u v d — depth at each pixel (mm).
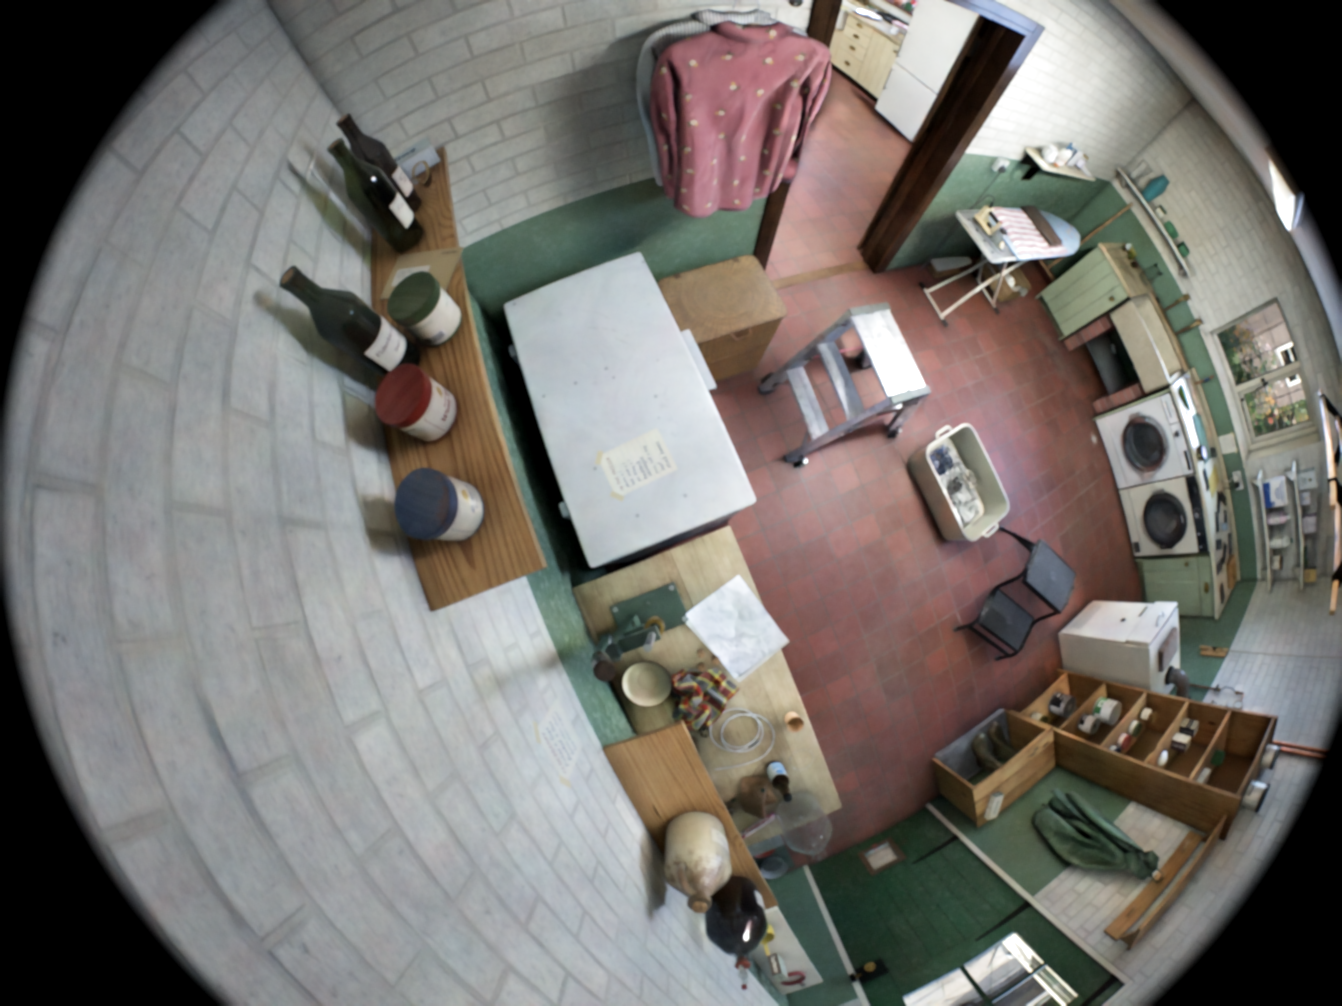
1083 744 1344
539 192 1061
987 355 2355
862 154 2579
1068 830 994
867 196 2504
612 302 1431
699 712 1305
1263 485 915
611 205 1249
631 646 923
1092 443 2305
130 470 119
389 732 349
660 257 1658
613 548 1328
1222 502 1352
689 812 927
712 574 1392
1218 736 577
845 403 1730
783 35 542
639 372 1398
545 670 878
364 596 413
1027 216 1562
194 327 194
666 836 875
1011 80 739
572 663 1070
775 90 745
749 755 1316
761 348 2022
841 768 2033
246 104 161
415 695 428
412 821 299
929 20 1364
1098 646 1714
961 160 1332
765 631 1370
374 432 551
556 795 627
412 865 256
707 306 1691
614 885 595
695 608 1373
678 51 562
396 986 120
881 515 2210
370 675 365
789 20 607
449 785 393
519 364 1506
